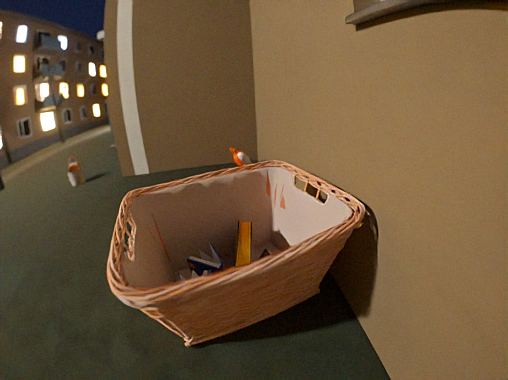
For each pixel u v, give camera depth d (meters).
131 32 1.285
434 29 0.167
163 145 1.820
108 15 1.130
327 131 0.644
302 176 0.686
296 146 0.954
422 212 0.302
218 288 0.310
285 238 0.766
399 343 0.320
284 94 0.999
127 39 1.308
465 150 0.192
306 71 0.701
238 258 0.575
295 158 0.991
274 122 1.269
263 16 1.065
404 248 0.352
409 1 0.164
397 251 0.375
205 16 1.356
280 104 1.092
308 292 0.599
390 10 0.227
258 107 1.685
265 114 1.475
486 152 0.152
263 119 1.563
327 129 0.642
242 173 0.753
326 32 0.493
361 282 0.517
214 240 0.763
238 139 1.917
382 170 0.412
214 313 0.417
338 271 0.659
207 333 0.477
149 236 0.613
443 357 0.179
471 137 0.175
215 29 1.430
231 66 1.610
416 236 0.318
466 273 0.188
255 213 0.807
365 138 0.457
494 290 0.121
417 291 0.301
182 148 1.866
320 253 0.424
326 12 0.450
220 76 1.636
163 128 1.752
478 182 0.174
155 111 1.670
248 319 0.522
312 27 0.560
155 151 1.830
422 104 0.261
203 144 1.884
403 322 0.325
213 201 0.733
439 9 0.132
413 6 0.176
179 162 1.918
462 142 0.195
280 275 0.401
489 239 0.150
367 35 0.337
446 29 0.144
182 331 0.411
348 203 0.498
